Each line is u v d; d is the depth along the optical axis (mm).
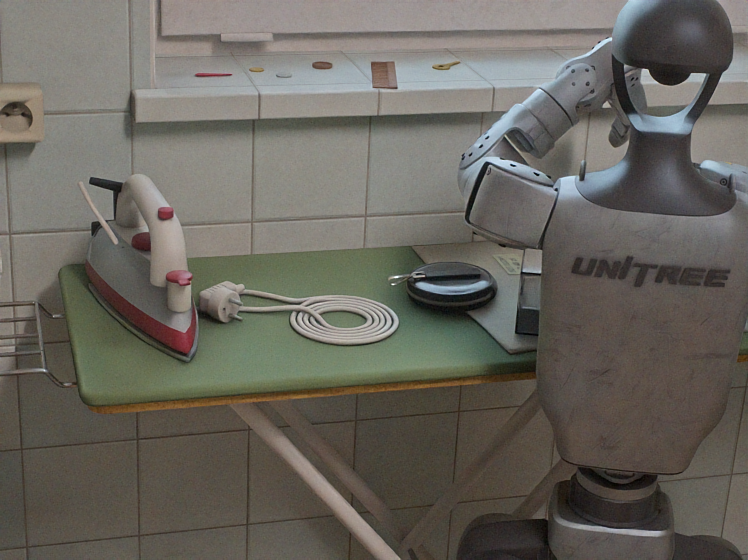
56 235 1807
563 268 1390
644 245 1367
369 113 1814
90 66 1735
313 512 2067
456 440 2082
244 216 1862
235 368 1518
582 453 1469
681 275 1371
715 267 1366
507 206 1416
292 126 1831
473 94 1840
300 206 1877
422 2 1969
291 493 2045
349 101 1801
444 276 1695
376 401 2022
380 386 1542
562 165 1953
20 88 1691
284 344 1578
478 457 1900
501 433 1892
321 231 1898
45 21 1701
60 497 1952
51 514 1959
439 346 1591
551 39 2062
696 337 1396
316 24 1943
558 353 1426
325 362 1541
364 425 2032
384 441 2051
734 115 1991
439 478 2100
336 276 1763
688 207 1360
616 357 1415
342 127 1849
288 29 1936
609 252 1373
